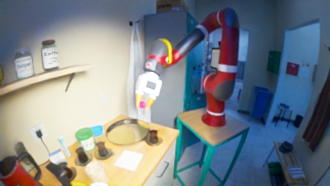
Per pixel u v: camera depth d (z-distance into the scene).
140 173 0.544
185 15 0.947
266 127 2.339
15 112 0.367
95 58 0.769
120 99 1.073
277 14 1.786
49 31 0.453
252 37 2.319
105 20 0.755
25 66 0.314
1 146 0.283
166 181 0.921
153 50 0.549
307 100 2.044
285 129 2.182
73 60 0.630
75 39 0.605
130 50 0.990
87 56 0.710
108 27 0.796
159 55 0.546
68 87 0.584
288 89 2.260
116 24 0.853
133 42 0.985
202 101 1.630
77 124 0.725
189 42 0.661
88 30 0.665
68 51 0.587
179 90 1.223
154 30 1.116
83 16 0.601
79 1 0.539
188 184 1.330
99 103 0.863
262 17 2.035
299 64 1.944
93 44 0.727
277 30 1.922
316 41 1.496
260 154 1.652
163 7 1.056
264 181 1.195
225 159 1.660
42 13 0.381
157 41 0.562
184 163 1.644
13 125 0.357
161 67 0.567
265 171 1.336
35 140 0.466
